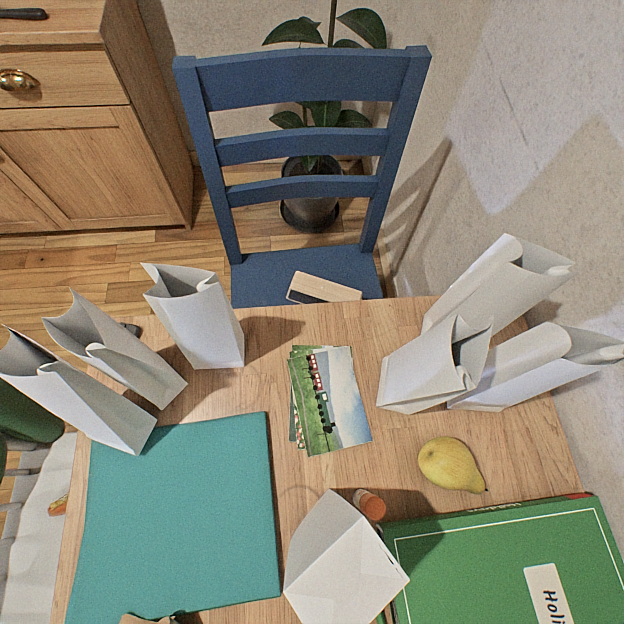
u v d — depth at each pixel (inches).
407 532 17.58
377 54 21.63
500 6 25.80
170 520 18.71
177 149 54.94
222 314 15.88
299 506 19.42
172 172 51.40
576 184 20.33
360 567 10.41
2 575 26.63
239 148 25.93
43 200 49.68
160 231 60.02
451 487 18.23
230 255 36.23
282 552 18.58
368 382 22.15
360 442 20.65
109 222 55.35
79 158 43.98
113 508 19.00
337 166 55.49
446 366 13.40
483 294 16.80
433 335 15.12
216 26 45.20
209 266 57.77
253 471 19.36
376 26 32.78
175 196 52.32
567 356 16.39
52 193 49.02
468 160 31.44
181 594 17.18
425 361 15.19
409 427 21.20
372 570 10.40
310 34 36.45
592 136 19.11
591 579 17.09
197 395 21.50
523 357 15.89
